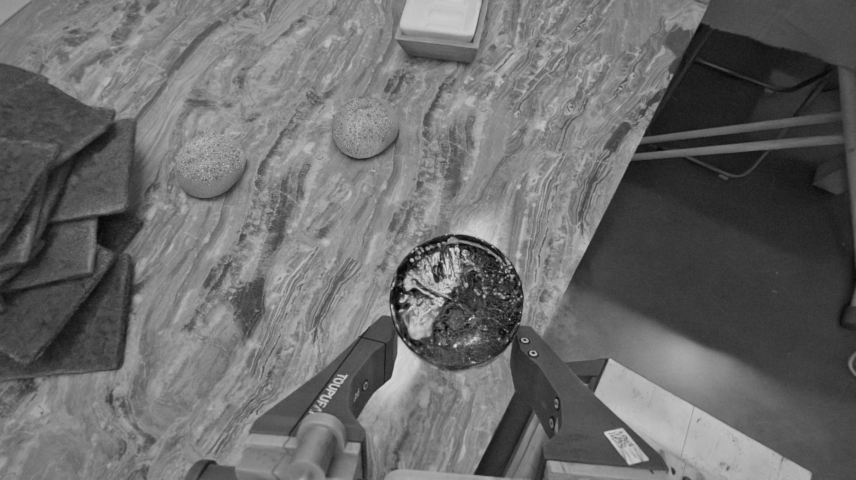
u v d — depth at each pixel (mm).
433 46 425
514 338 195
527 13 475
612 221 1202
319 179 407
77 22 520
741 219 1179
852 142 766
